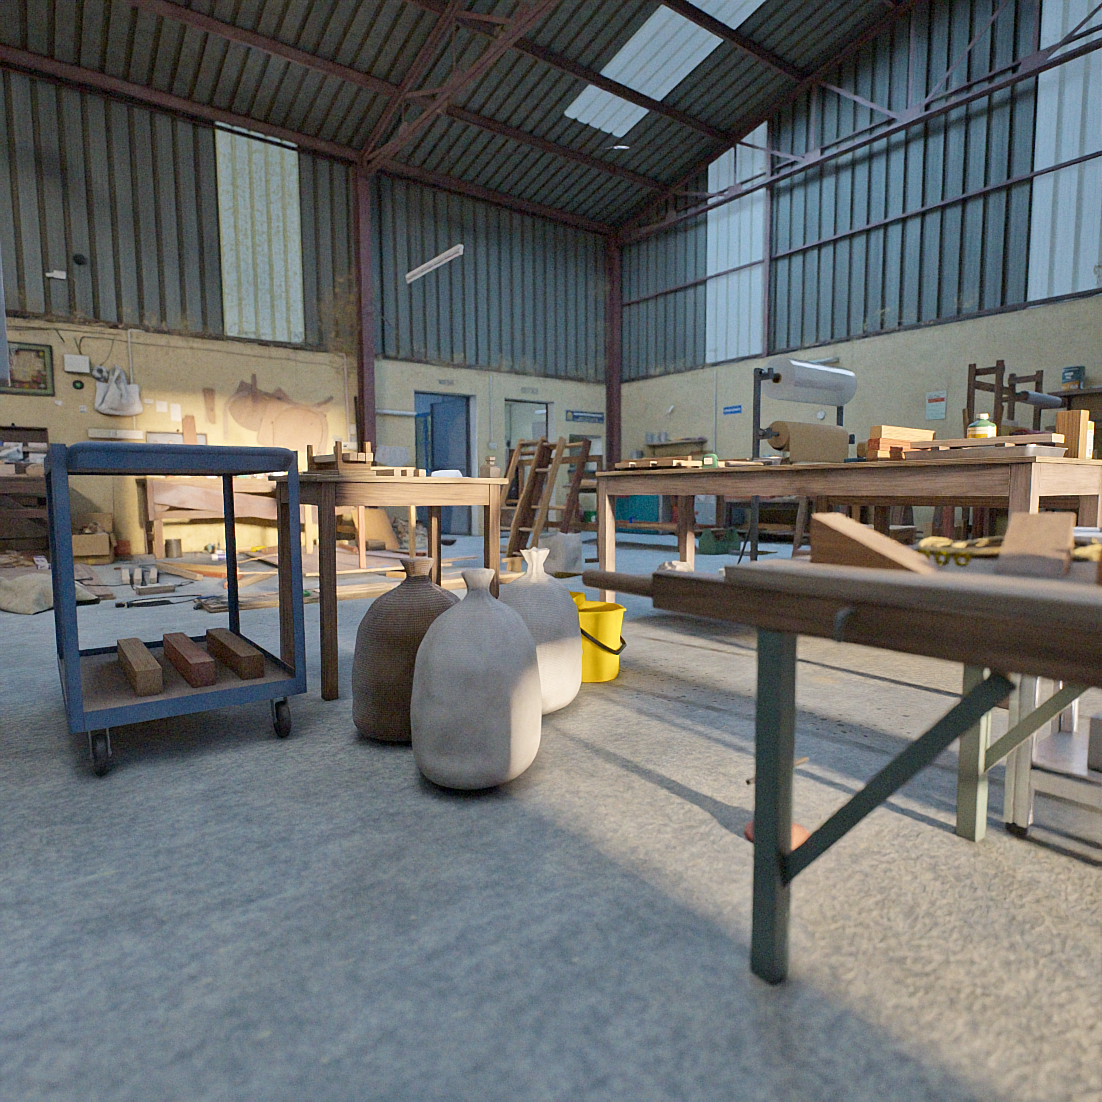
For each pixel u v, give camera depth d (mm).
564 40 7669
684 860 1294
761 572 942
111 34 6837
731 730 1990
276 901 1172
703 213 10248
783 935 971
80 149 7362
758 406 3831
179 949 1051
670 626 3508
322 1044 869
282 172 8606
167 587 4773
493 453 10549
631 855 1313
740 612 970
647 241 11205
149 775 1698
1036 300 6964
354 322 9241
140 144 7681
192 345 8025
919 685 2433
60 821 1463
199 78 7493
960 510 7556
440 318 9986
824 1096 790
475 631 1567
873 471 2459
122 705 1766
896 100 7948
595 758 1789
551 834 1395
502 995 951
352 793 1590
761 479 2836
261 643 3171
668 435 10921
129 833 1410
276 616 3856
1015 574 854
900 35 7872
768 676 941
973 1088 799
